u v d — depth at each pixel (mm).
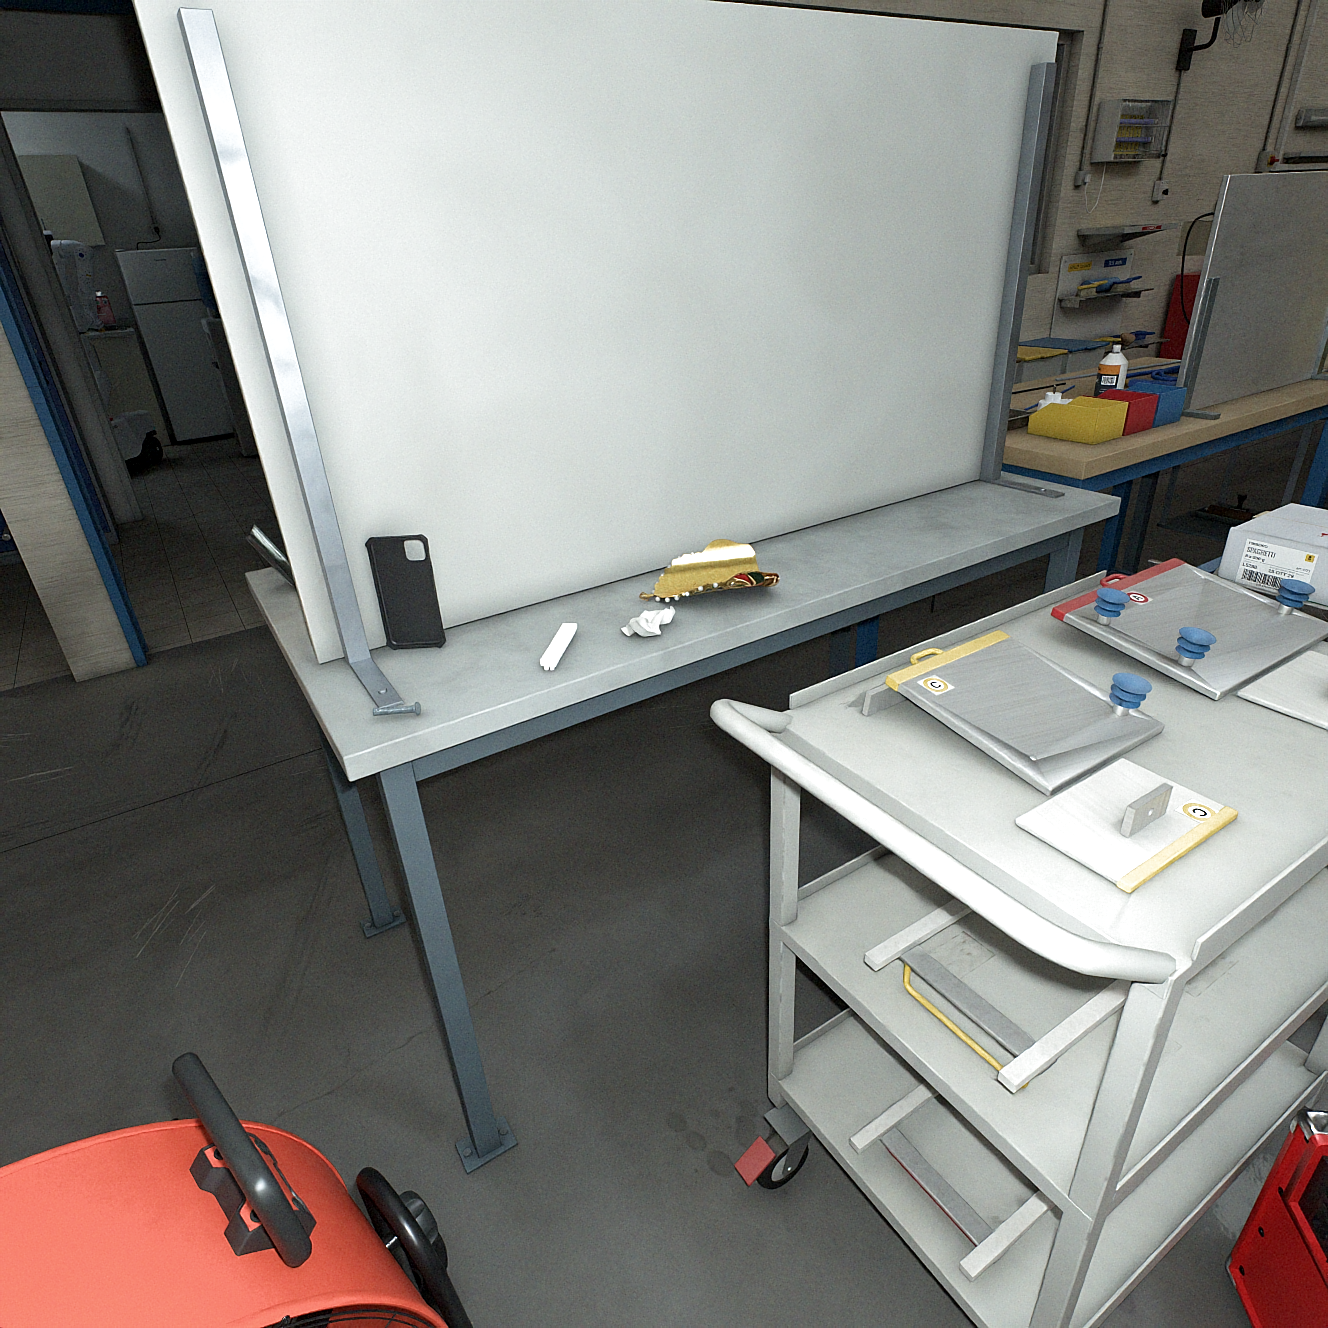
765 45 1170
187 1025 1664
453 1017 1234
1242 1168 1123
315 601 1119
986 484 1746
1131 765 851
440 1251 1151
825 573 1355
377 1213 919
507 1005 1665
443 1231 1290
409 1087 1514
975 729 892
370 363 1047
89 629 3028
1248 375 2107
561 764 2415
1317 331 2215
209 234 911
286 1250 633
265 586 1444
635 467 1309
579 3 1023
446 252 1047
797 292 1351
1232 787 823
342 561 1089
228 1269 633
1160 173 5279
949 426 1664
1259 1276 1108
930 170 1404
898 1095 1235
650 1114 1442
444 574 1204
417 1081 1524
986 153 1456
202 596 3779
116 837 2224
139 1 814
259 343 974
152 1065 1586
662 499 1359
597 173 1111
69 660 3031
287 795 2352
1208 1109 867
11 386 2661
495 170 1042
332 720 1019
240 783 2419
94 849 2183
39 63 4036
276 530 4621
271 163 918
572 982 1707
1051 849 758
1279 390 2179
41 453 2765
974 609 3200
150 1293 594
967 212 1483
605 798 2258
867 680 1054
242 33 864
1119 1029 682
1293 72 5630
